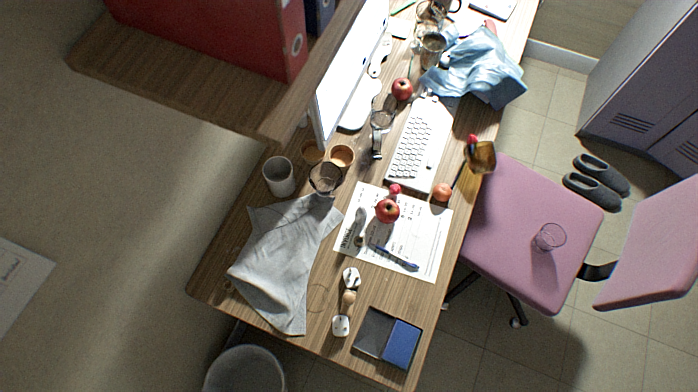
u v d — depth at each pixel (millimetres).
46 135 556
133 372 1022
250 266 1132
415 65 1430
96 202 689
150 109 731
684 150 1915
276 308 1088
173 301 1086
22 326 637
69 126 585
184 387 1393
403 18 1518
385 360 1032
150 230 868
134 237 824
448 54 1413
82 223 677
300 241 1155
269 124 497
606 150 2160
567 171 2107
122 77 523
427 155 1269
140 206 806
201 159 958
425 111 1335
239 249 1157
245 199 1218
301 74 528
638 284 1091
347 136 1310
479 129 1327
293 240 1164
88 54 537
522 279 1398
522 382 1705
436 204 1219
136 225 816
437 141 1283
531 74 2358
